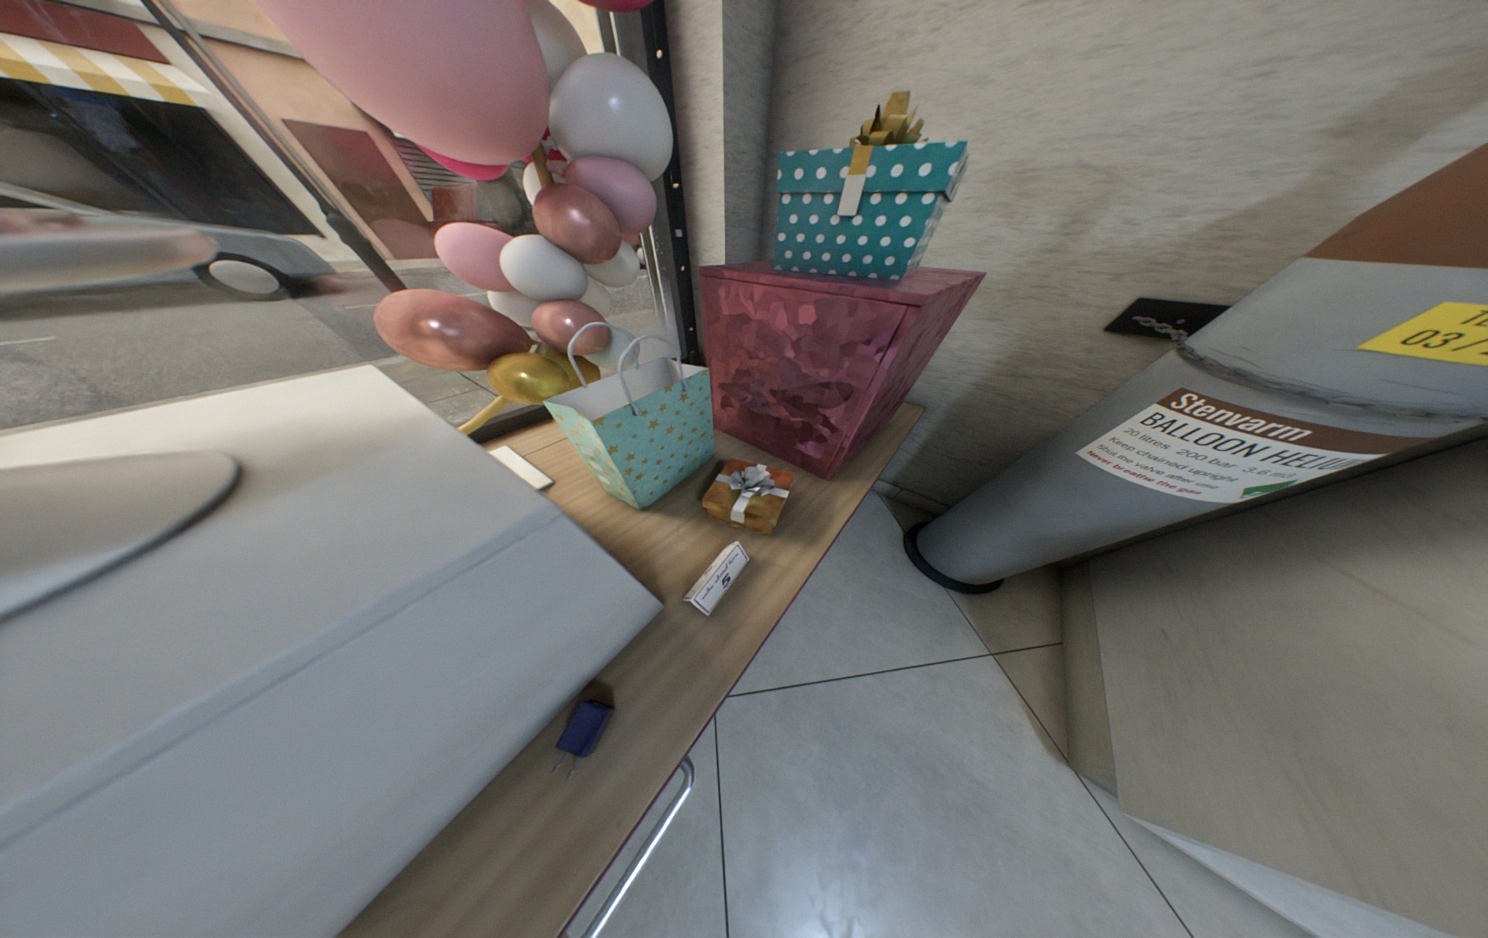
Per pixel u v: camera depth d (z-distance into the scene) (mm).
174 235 81
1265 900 356
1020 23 347
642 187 336
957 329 582
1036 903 400
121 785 67
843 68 444
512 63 196
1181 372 340
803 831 442
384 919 178
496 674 154
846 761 502
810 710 553
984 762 505
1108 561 686
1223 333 314
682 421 404
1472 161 215
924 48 394
